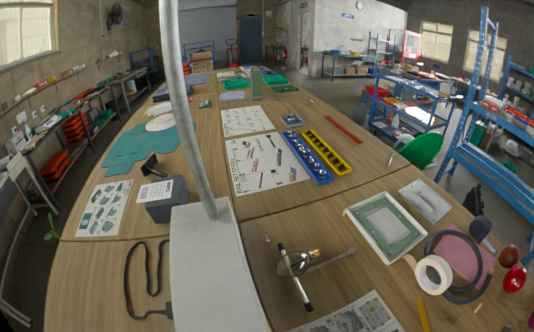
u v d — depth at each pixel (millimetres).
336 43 5446
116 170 595
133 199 490
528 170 1687
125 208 450
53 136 1352
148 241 377
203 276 241
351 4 4928
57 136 1453
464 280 272
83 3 1569
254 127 958
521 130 750
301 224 483
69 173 1453
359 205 531
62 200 1061
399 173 664
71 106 1421
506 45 2742
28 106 766
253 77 1244
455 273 299
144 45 5601
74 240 277
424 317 227
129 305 211
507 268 223
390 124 2542
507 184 931
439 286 246
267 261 386
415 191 566
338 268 371
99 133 2474
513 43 2495
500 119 924
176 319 165
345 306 289
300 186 611
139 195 422
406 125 2540
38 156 974
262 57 8236
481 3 2947
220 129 936
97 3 2064
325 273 361
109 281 237
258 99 1317
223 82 1697
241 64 8019
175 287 212
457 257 334
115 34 3282
